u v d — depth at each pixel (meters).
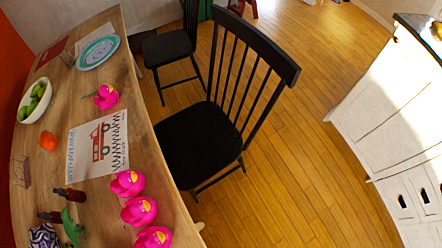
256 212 1.081
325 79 1.598
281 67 0.423
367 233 0.948
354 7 2.667
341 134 1.206
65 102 0.567
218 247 0.980
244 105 1.447
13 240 0.410
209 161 0.780
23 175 0.413
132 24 1.815
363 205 1.052
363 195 1.087
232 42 1.827
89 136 0.494
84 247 0.337
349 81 1.602
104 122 0.517
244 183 1.169
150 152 0.473
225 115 0.884
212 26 1.988
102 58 0.644
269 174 1.194
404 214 0.773
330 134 1.326
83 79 0.620
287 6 2.321
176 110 1.431
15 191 0.375
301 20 2.122
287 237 0.998
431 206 0.543
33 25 0.951
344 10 2.491
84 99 0.568
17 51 0.871
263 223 1.047
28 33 0.961
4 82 0.695
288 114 1.409
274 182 1.168
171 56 1.093
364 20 2.401
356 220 1.007
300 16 2.181
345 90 1.542
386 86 0.710
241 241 0.997
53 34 1.224
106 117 0.526
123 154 0.468
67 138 0.491
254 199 1.120
